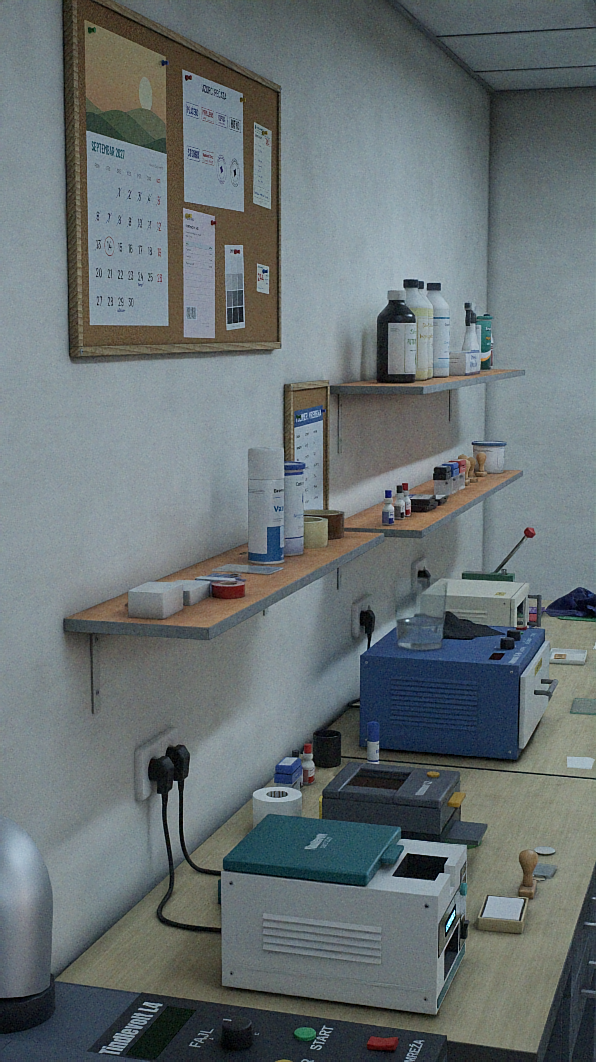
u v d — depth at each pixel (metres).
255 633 2.911
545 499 5.266
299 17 3.023
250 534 2.580
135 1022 1.511
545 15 3.892
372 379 3.716
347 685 3.602
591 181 5.078
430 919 1.939
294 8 2.989
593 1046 3.000
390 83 3.772
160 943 2.200
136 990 2.042
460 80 4.627
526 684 3.112
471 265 4.924
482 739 3.129
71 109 2.024
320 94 3.186
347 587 3.565
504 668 3.095
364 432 3.661
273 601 2.293
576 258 5.126
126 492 2.283
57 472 2.054
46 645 2.043
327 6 3.210
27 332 1.953
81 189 2.065
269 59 2.852
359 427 3.613
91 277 2.106
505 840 2.644
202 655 2.632
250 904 2.014
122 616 2.104
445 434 4.621
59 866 2.109
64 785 2.115
